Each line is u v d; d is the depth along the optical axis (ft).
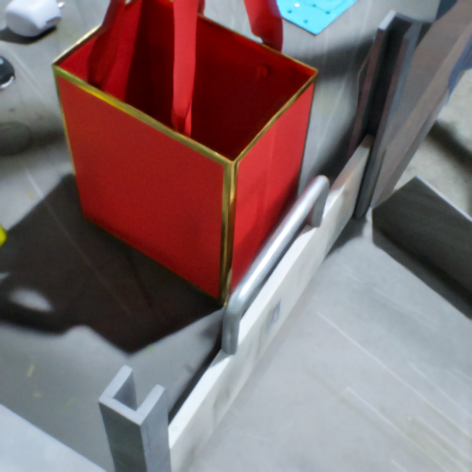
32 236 1.988
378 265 2.019
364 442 1.812
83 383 1.758
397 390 1.897
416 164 5.268
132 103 1.953
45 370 1.773
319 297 1.919
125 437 1.150
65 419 1.707
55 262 1.945
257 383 1.773
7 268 1.930
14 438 1.444
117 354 1.803
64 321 1.849
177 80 1.423
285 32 2.480
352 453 1.790
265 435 1.732
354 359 1.887
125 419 1.085
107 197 1.850
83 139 1.728
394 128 1.935
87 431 1.693
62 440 1.679
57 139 2.183
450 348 2.000
